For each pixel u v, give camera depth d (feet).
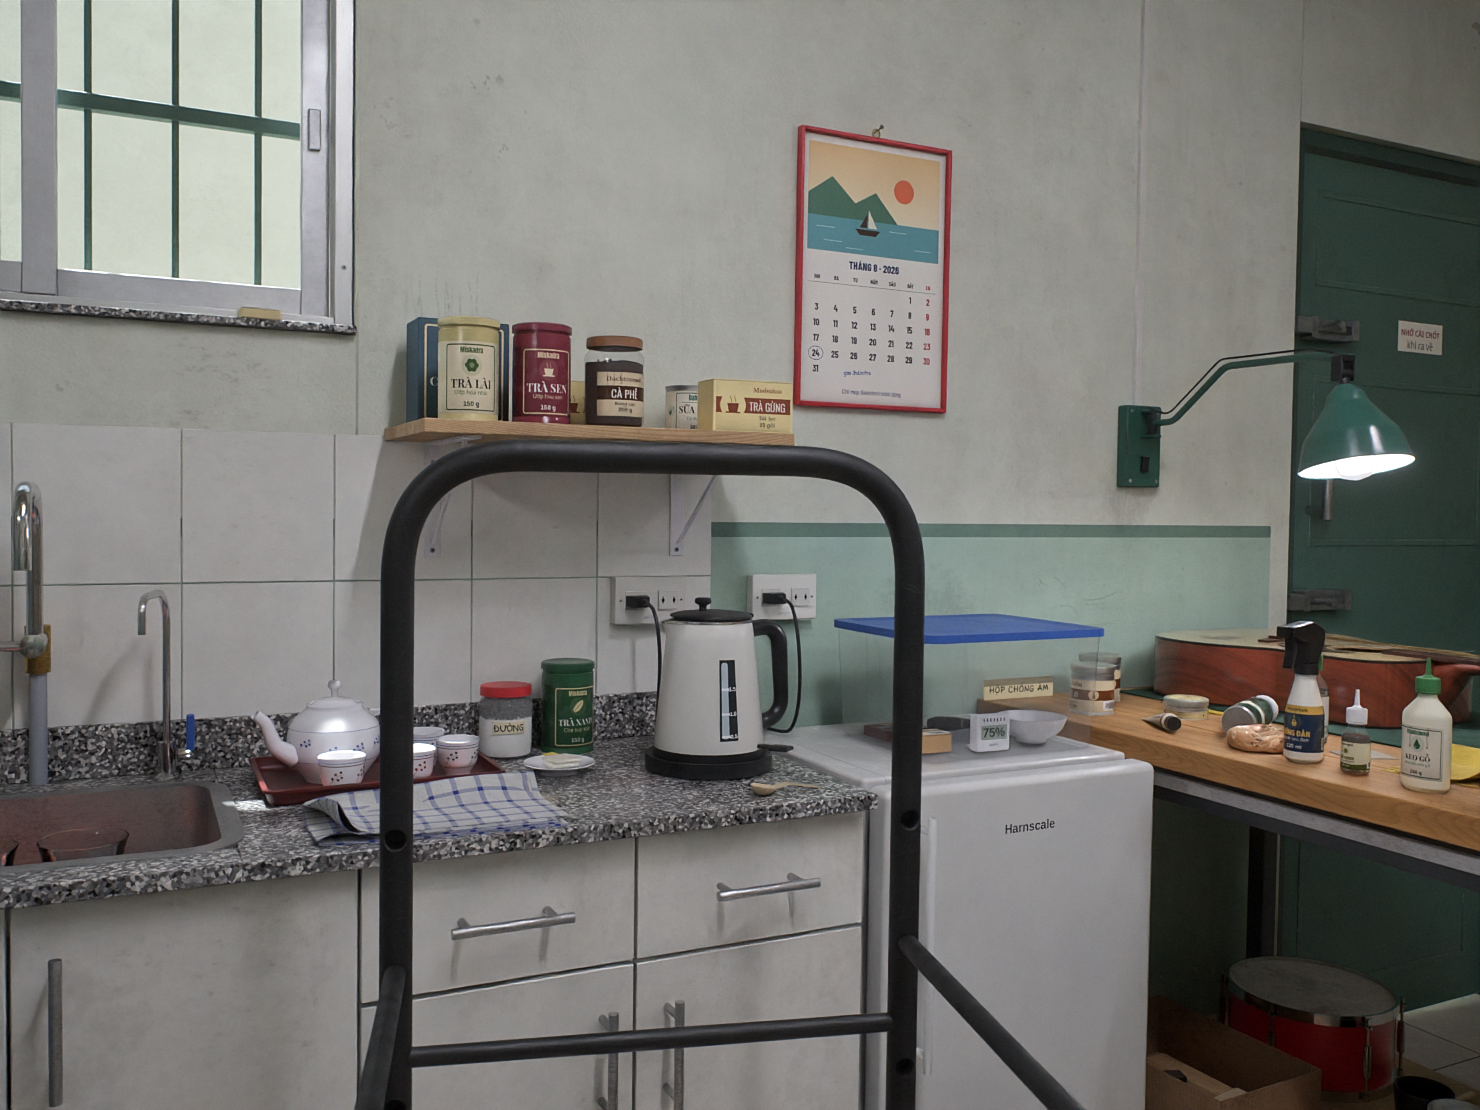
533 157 6.135
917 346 7.170
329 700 5.258
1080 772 5.808
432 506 3.561
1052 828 5.724
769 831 5.083
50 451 5.233
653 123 6.414
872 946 5.420
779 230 6.766
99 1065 4.001
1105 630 7.921
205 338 5.498
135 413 5.383
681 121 6.483
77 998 3.966
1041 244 7.580
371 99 5.778
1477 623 9.901
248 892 4.187
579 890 4.720
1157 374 8.045
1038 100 7.531
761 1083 5.108
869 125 6.999
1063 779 5.747
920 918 5.407
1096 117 7.740
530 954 4.642
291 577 5.685
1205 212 8.185
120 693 5.385
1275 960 7.805
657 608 6.418
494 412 5.278
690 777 5.426
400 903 3.555
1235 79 8.266
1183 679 7.382
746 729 5.528
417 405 5.572
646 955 4.855
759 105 6.684
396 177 5.842
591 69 6.253
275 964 4.234
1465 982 9.999
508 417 5.773
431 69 5.897
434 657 5.993
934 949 5.447
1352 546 9.197
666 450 3.669
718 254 6.606
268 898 4.216
